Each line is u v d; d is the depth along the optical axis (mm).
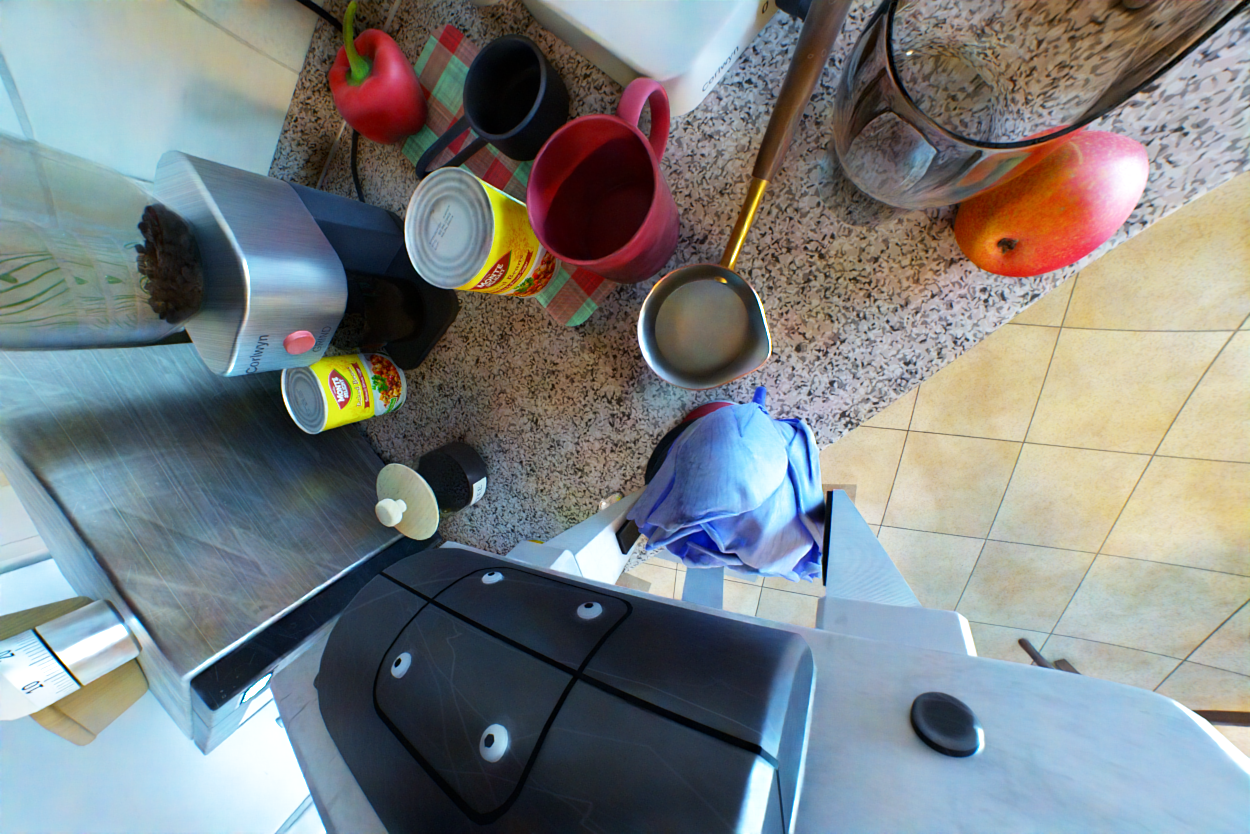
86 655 220
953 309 216
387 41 236
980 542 986
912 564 1079
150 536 233
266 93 271
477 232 212
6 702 195
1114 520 838
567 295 306
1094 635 930
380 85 240
